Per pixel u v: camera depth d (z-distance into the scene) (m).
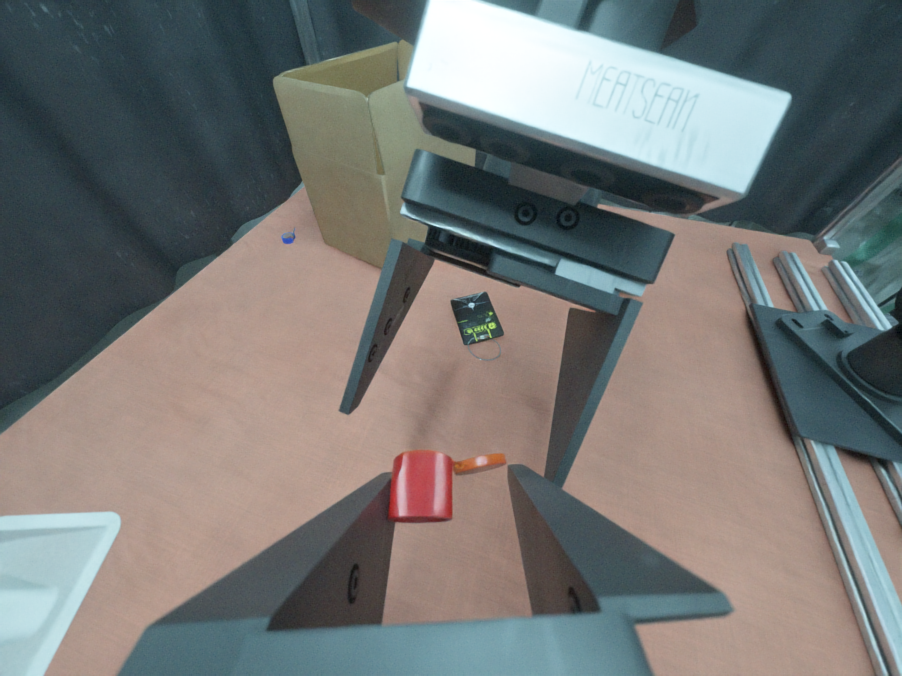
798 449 0.329
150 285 0.428
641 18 0.118
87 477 0.303
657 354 0.404
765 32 0.416
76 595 0.249
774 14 0.403
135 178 0.400
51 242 0.341
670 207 0.092
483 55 0.079
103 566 0.262
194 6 0.398
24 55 0.301
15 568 0.227
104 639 0.235
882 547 0.280
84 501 0.290
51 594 0.242
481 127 0.086
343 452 0.322
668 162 0.078
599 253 0.115
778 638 0.242
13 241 0.318
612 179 0.088
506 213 0.117
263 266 0.493
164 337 0.406
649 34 0.122
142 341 0.401
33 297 0.337
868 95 0.434
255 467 0.311
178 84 0.414
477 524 0.285
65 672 0.224
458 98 0.081
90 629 0.238
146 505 0.289
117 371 0.374
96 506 0.288
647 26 0.120
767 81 0.450
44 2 0.294
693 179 0.078
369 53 0.440
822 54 0.413
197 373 0.375
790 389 0.346
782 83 0.448
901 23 0.388
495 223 0.117
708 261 0.522
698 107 0.075
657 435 0.339
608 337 0.121
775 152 0.499
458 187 0.117
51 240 0.341
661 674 0.229
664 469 0.317
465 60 0.079
